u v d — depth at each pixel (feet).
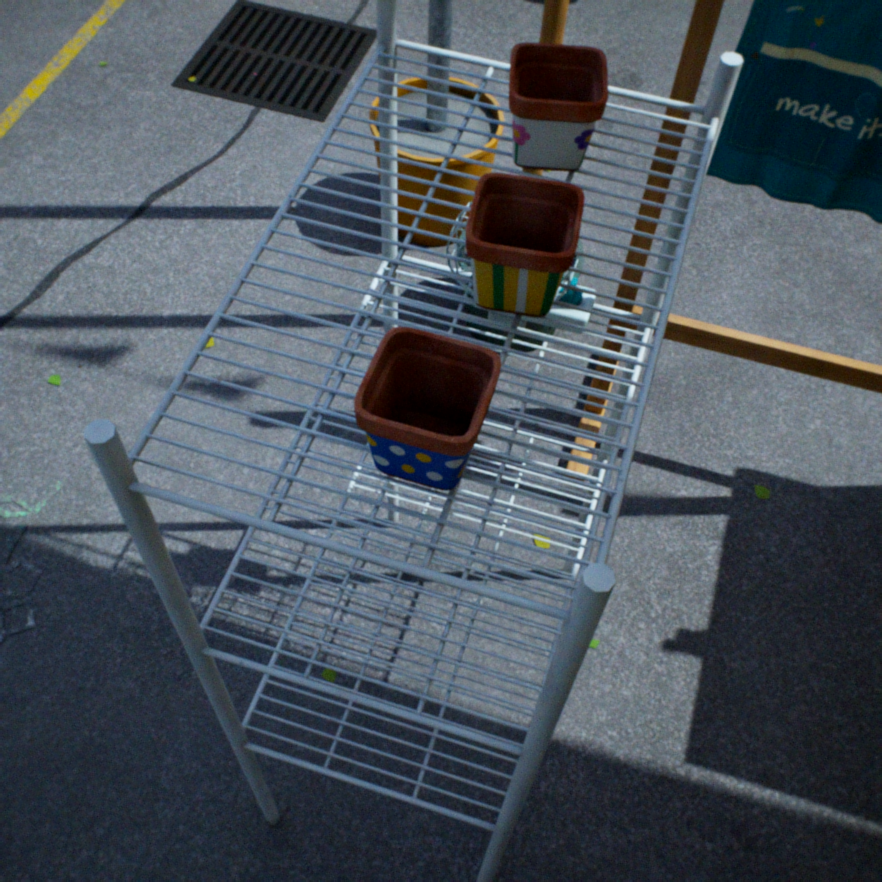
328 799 5.322
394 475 2.392
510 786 3.418
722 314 7.472
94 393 6.812
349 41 9.258
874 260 7.867
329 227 2.902
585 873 5.161
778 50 4.307
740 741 5.596
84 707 5.556
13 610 5.873
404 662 5.784
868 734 5.651
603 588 2.039
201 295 7.372
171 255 7.595
